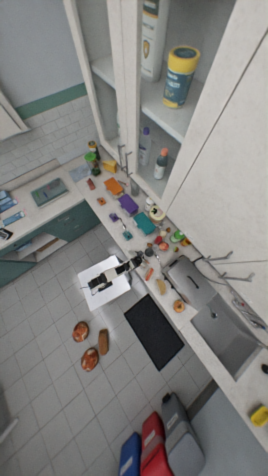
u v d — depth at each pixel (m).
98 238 2.139
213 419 1.252
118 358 1.609
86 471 1.305
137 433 1.384
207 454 1.096
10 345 1.654
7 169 1.229
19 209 1.314
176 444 1.076
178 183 0.442
